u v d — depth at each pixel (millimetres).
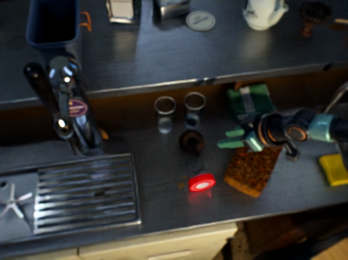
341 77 1130
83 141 911
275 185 910
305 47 956
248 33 986
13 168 893
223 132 1003
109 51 939
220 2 1066
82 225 811
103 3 1057
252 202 883
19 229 830
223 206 876
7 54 928
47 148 966
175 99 1071
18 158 947
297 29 998
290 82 1115
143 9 1043
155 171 929
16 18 1013
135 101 1065
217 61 922
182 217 858
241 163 879
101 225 813
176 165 940
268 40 971
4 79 878
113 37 971
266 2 899
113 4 936
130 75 890
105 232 835
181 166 939
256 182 848
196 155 959
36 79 486
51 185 896
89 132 871
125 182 903
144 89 885
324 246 1393
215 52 941
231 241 1689
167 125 1015
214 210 869
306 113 565
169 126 1013
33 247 813
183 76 890
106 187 867
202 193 895
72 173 887
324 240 1374
